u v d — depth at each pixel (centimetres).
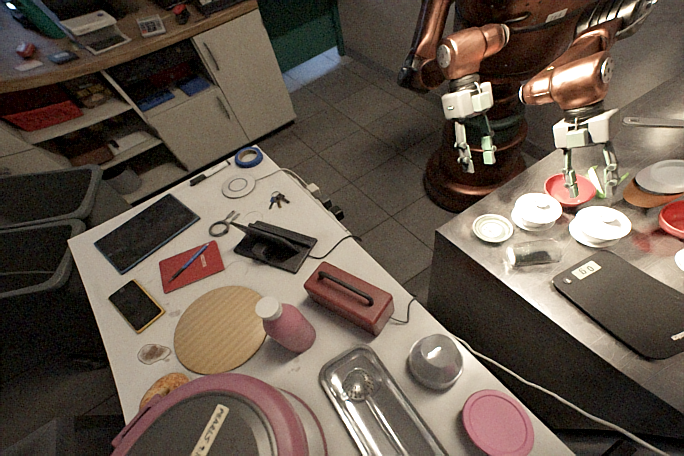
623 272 82.8
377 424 64.7
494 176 178.7
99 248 98.2
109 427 100.0
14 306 111.6
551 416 120.4
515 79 132.2
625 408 82.3
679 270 83.6
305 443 50.8
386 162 232.3
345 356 71.3
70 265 108.6
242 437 48.8
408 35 237.4
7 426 172.5
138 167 250.1
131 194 235.0
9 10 192.4
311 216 95.2
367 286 70.3
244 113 231.6
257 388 52.5
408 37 238.5
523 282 86.4
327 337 75.4
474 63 75.5
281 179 105.0
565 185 85.9
